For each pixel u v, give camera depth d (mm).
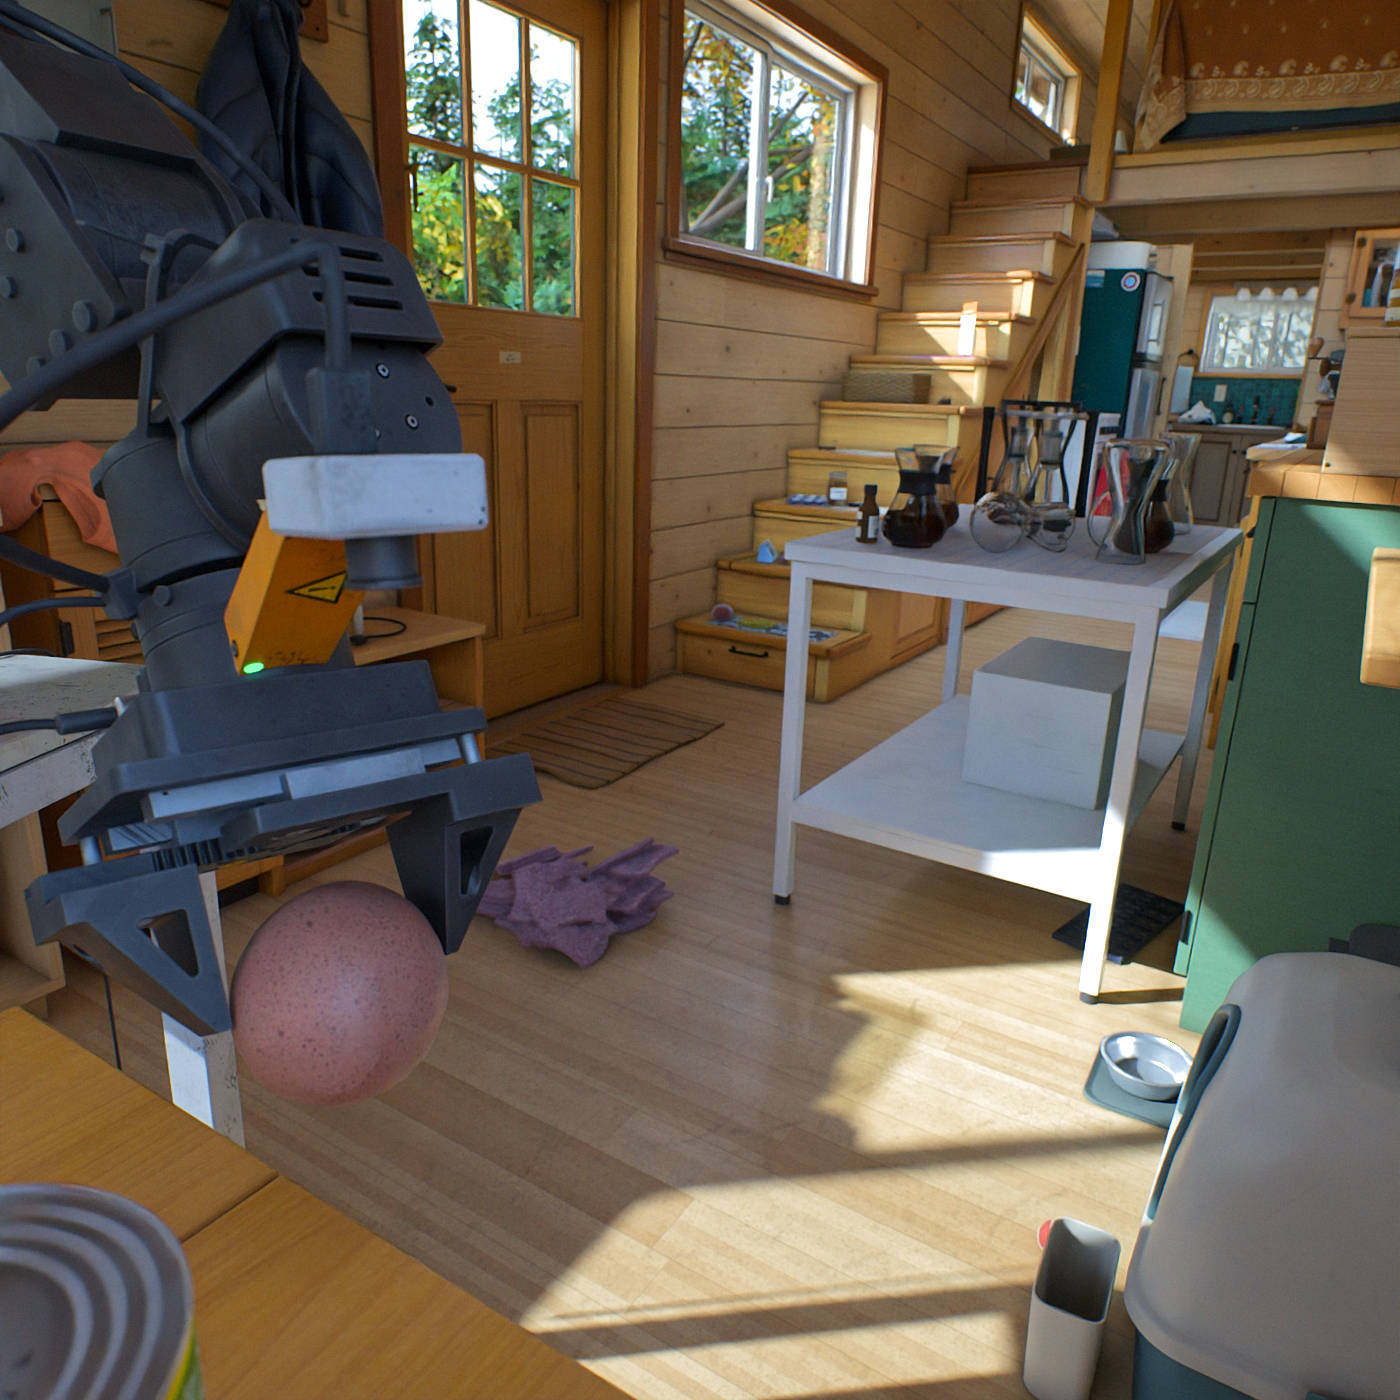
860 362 4431
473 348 2779
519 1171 1351
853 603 3578
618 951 1882
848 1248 1248
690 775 2744
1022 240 4717
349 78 2206
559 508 3202
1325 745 1505
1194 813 2610
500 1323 271
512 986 1762
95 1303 156
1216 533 2226
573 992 1751
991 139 5410
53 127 293
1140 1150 1428
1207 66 4527
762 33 3621
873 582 1809
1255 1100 957
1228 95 4510
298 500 213
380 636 2223
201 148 1834
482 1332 269
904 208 4661
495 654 3067
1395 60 4188
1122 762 1647
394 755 301
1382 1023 1036
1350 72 4265
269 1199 310
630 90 3009
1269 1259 915
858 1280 1203
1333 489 1422
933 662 3989
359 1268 287
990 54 5190
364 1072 272
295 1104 1460
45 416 1823
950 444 4060
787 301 3931
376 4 2208
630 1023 1672
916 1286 1198
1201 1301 950
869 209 4371
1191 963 1678
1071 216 4828
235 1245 293
